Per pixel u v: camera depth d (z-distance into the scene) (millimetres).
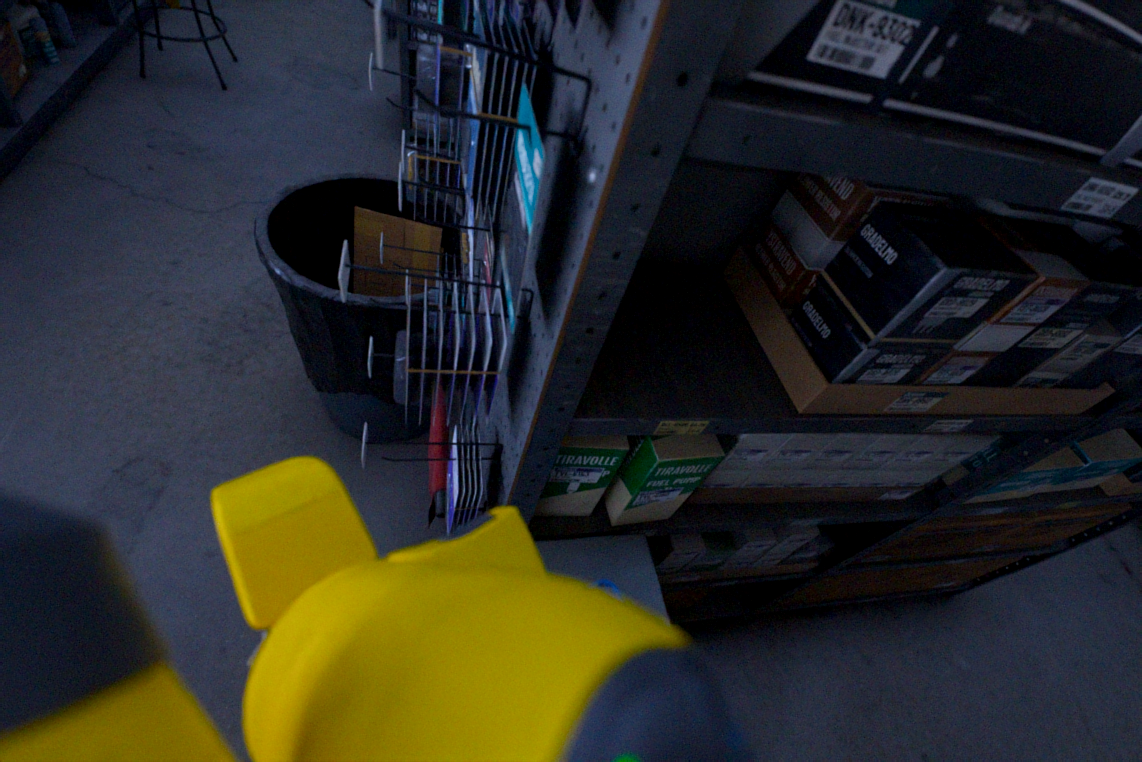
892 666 1631
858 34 299
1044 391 674
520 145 396
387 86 3369
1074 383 699
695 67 272
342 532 242
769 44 295
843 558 1234
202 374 1718
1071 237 595
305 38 3516
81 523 93
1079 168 379
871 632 1688
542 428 526
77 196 2099
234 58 3070
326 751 105
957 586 1763
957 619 1797
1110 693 1746
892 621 1732
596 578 735
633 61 275
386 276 1593
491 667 90
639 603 727
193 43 3109
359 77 3351
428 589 133
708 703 95
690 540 1022
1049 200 397
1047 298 528
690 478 729
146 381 1657
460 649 98
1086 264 550
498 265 748
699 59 269
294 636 167
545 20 474
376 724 96
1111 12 308
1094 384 712
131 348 1720
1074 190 393
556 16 289
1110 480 1151
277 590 222
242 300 1957
